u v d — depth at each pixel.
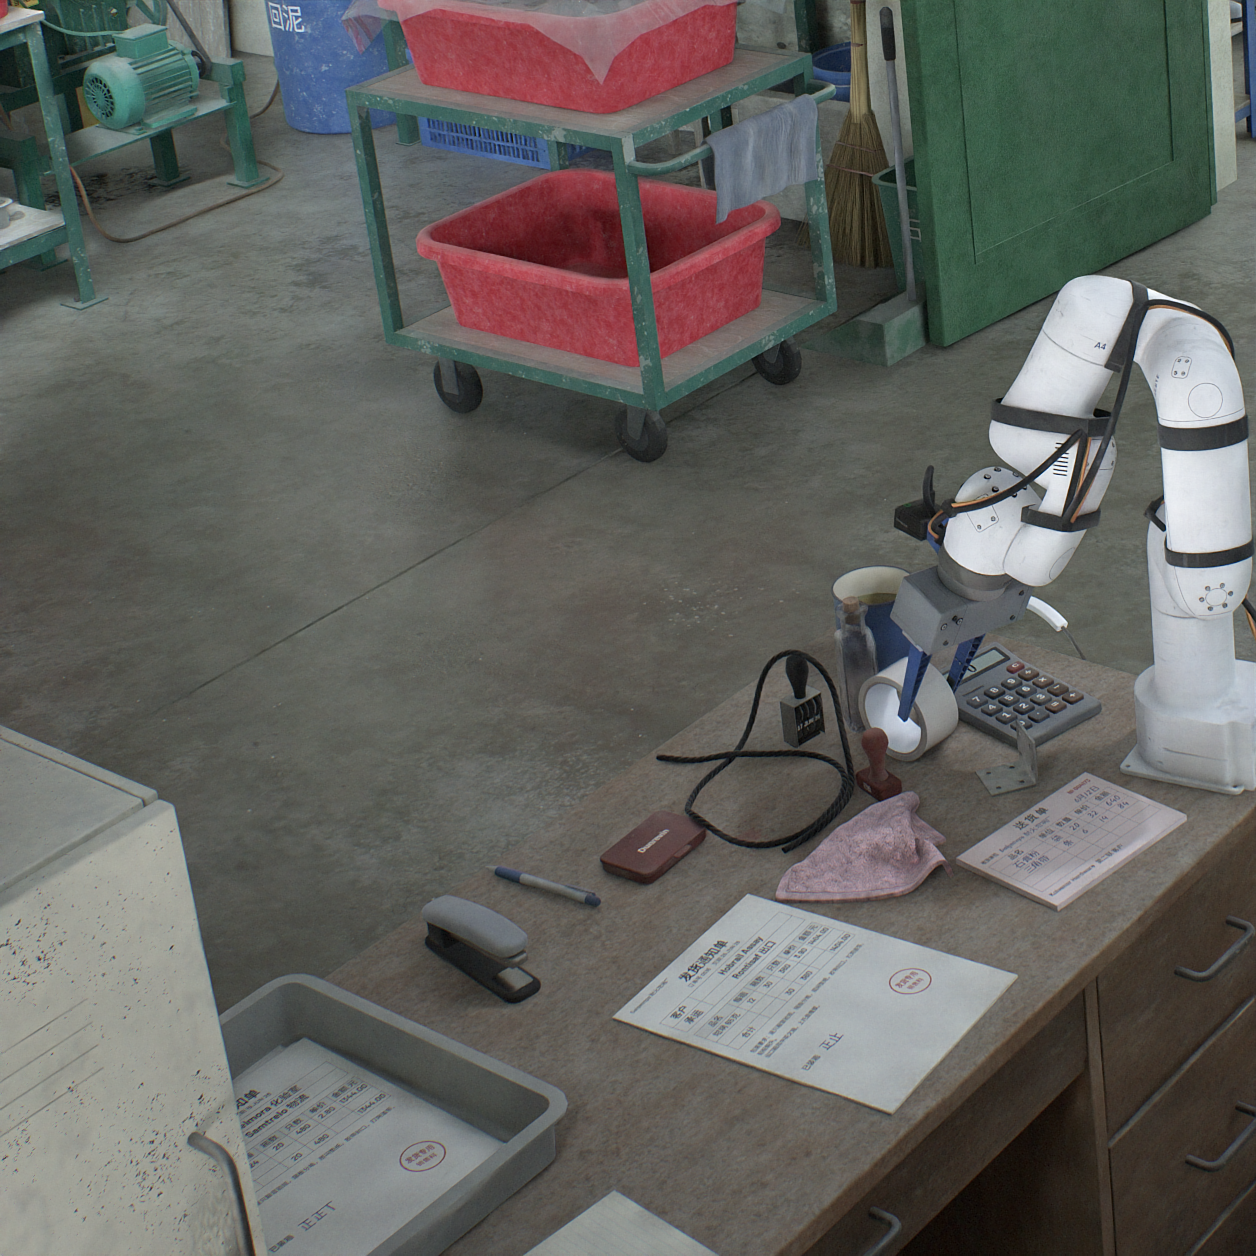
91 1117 1.803
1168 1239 2.748
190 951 1.849
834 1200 2.209
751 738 2.883
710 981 2.488
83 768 1.865
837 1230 2.272
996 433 2.624
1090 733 2.836
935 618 2.657
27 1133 1.763
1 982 1.728
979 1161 2.445
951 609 2.659
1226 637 2.711
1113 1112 2.616
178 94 6.953
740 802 2.769
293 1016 2.459
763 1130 2.293
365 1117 2.332
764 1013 2.437
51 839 1.784
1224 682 2.723
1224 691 2.726
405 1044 2.373
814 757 2.831
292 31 7.430
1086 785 2.732
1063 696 2.873
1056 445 2.587
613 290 5.213
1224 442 2.514
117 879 1.789
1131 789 2.731
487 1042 2.436
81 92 7.714
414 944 2.586
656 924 2.583
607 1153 2.283
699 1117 2.316
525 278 5.342
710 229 5.652
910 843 2.628
